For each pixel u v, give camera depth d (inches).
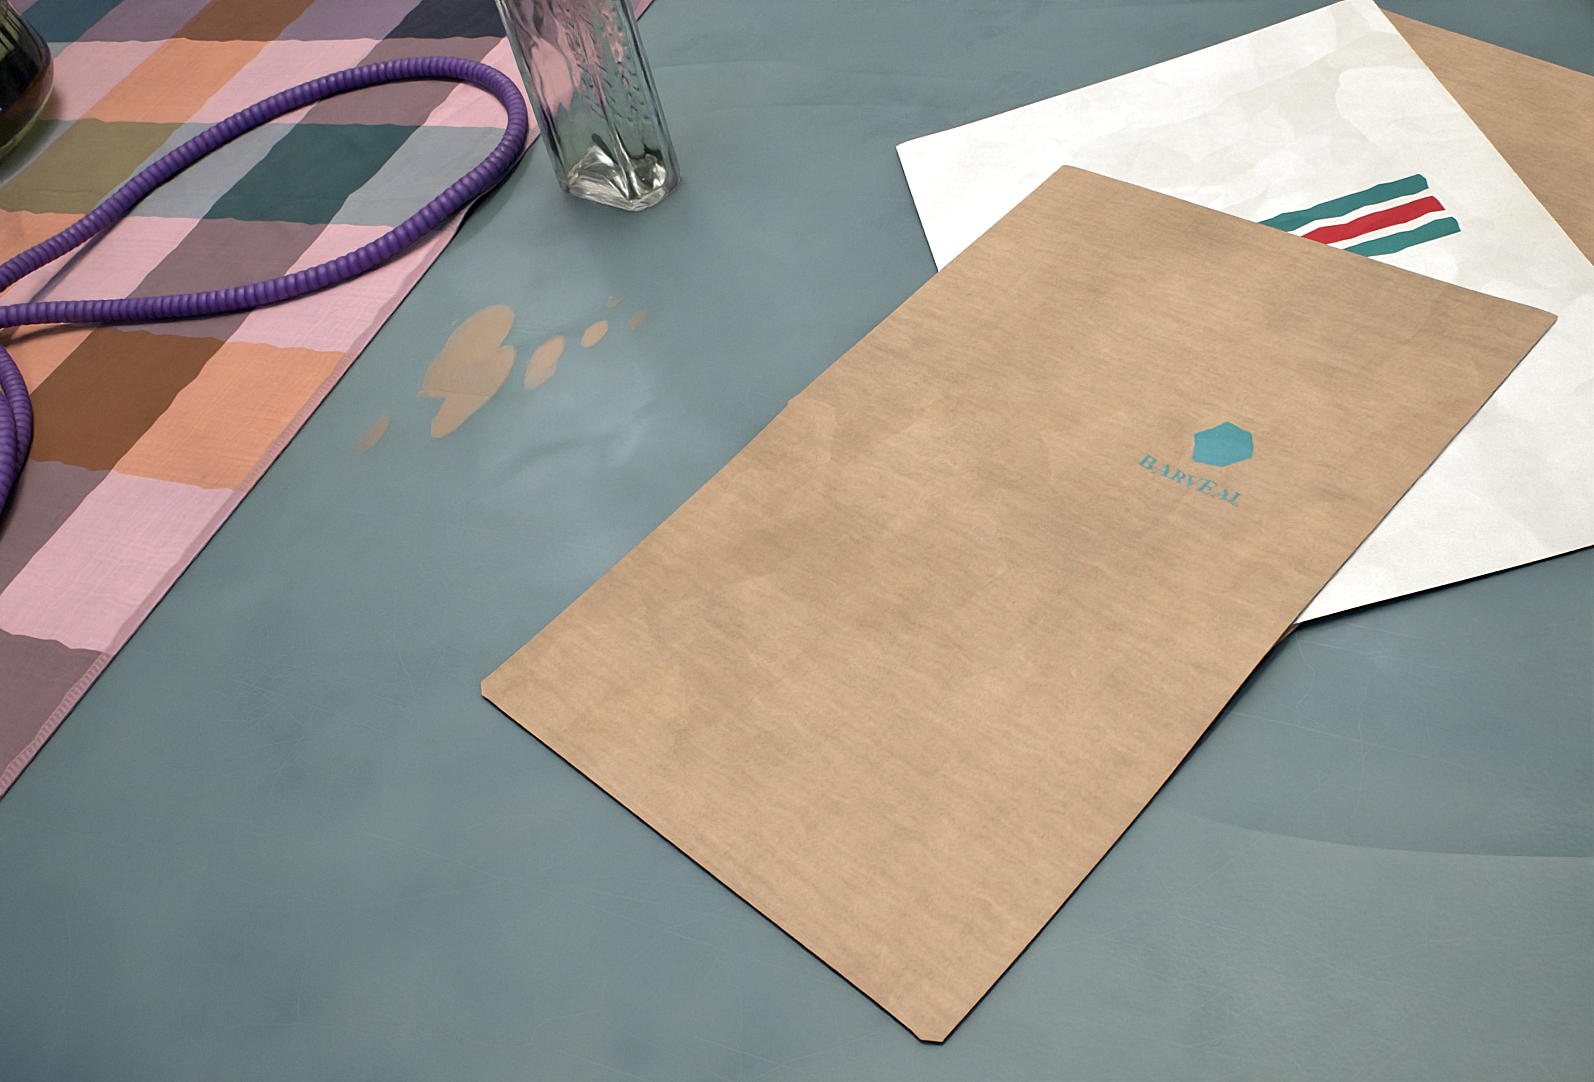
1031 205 20.15
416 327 21.85
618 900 14.63
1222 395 17.02
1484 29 20.64
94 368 23.03
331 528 19.34
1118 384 17.50
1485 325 16.80
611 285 21.42
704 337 20.12
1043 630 15.44
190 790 16.84
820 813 14.71
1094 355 17.92
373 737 16.74
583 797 15.54
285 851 15.94
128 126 28.33
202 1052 14.55
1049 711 14.83
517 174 23.99
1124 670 14.87
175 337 23.09
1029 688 15.06
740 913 14.23
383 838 15.77
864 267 20.33
